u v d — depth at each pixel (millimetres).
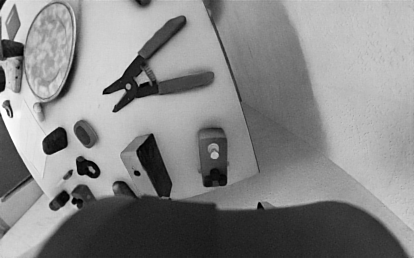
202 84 182
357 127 152
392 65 68
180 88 182
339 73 157
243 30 425
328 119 218
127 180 239
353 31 101
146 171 164
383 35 64
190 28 168
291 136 374
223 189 296
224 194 281
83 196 214
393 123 86
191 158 233
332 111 201
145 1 135
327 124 225
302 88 268
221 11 528
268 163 317
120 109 194
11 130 160
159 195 180
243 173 255
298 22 189
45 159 204
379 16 57
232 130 223
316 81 217
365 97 124
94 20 141
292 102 331
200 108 207
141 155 164
